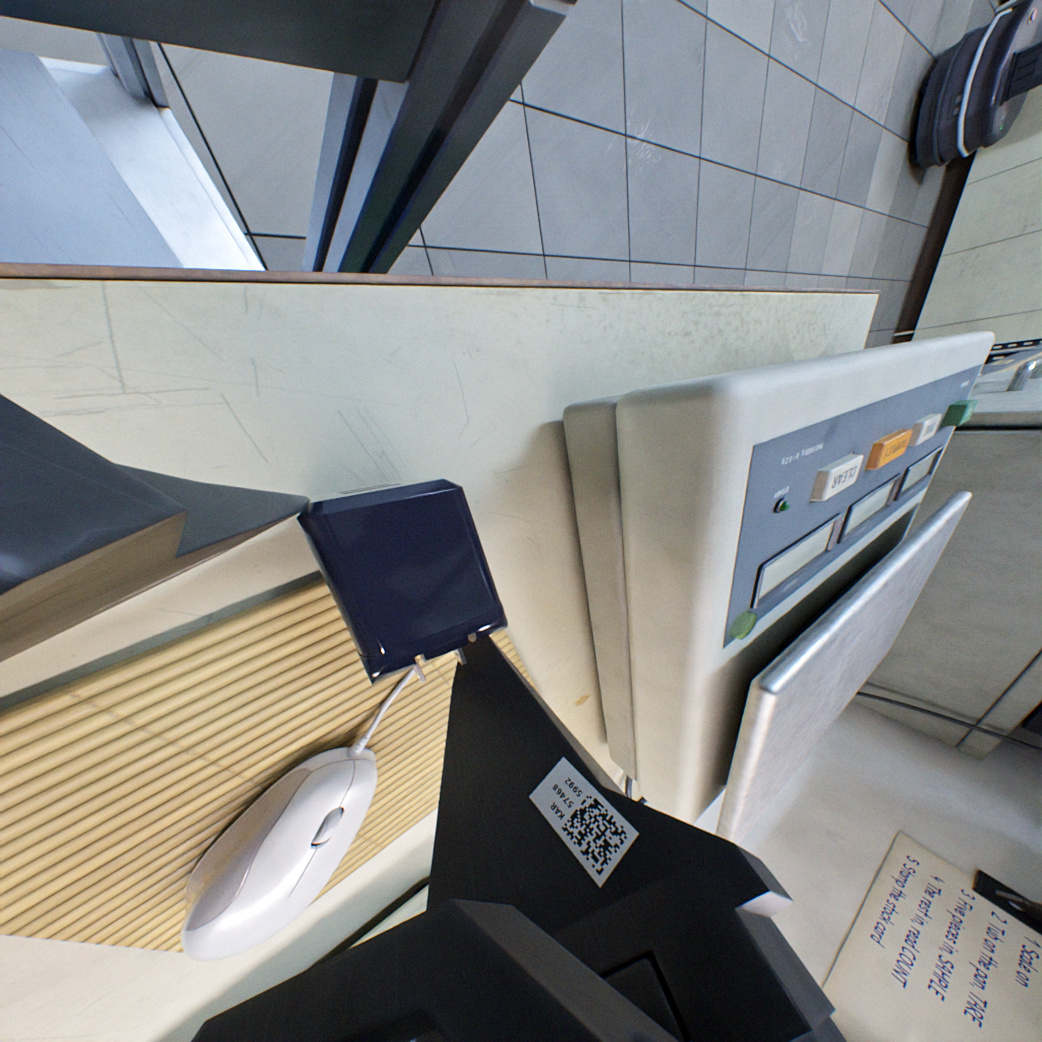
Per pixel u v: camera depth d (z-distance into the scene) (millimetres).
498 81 118
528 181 825
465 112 128
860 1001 252
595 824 62
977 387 388
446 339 105
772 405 85
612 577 146
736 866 52
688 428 86
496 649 104
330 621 111
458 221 777
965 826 334
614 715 211
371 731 129
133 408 75
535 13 98
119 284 69
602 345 136
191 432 82
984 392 353
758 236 1319
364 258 229
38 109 341
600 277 1018
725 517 94
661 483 100
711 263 1236
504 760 77
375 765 132
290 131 598
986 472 276
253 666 103
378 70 106
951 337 163
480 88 119
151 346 74
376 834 158
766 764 148
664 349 155
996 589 302
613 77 847
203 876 110
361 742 127
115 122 422
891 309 2219
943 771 379
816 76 1197
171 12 81
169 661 91
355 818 122
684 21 892
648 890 54
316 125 612
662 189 1027
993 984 251
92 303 68
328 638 113
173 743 99
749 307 177
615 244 1006
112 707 88
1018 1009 240
